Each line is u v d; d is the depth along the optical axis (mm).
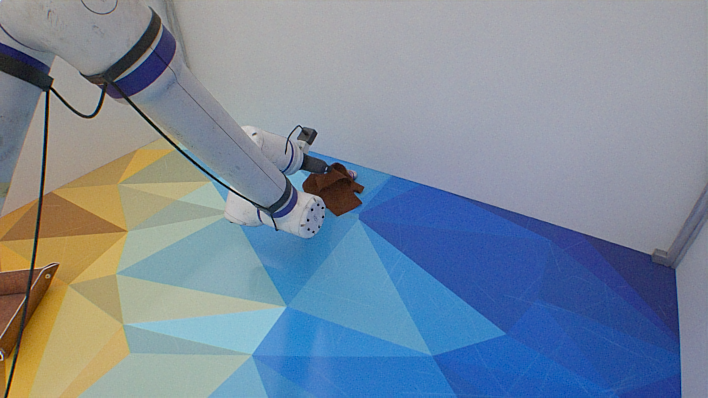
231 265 944
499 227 1031
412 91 1062
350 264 935
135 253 989
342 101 1221
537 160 965
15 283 857
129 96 425
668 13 651
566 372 676
